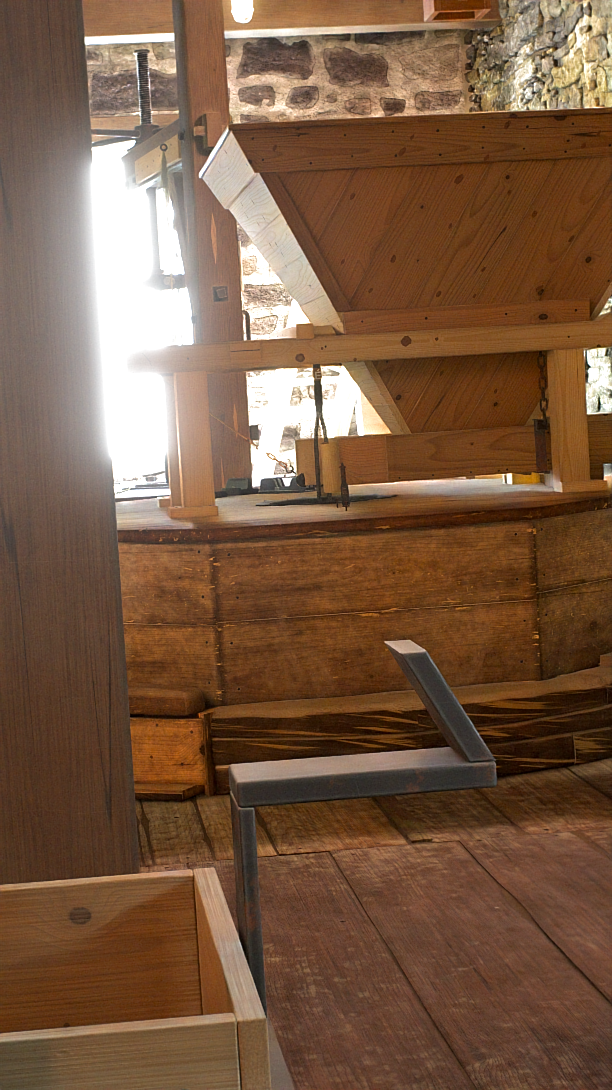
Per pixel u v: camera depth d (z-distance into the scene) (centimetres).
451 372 566.2
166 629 504.1
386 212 539.4
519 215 544.5
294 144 525.5
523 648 502.6
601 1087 271.6
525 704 493.6
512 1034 296.5
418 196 538.2
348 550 496.4
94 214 217.0
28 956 179.4
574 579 515.5
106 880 179.9
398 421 572.0
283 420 1225.1
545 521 505.4
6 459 217.2
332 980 329.5
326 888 391.3
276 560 494.6
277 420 1222.6
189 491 545.3
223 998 150.2
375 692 499.2
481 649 501.5
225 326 820.3
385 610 498.9
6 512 217.5
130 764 220.9
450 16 583.7
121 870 221.1
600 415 575.0
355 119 523.9
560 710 498.0
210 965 164.3
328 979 330.2
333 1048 294.8
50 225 216.2
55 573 218.4
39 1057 135.6
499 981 323.4
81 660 219.3
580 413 555.5
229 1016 137.8
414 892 384.4
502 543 500.4
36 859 220.1
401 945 348.2
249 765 161.7
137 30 1181.9
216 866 415.7
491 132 530.5
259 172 528.3
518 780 487.0
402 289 551.4
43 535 218.1
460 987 321.5
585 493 543.0
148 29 1182.5
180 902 180.6
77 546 218.5
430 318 553.0
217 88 814.7
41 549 218.1
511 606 501.6
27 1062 135.5
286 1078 142.9
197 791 491.3
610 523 528.8
